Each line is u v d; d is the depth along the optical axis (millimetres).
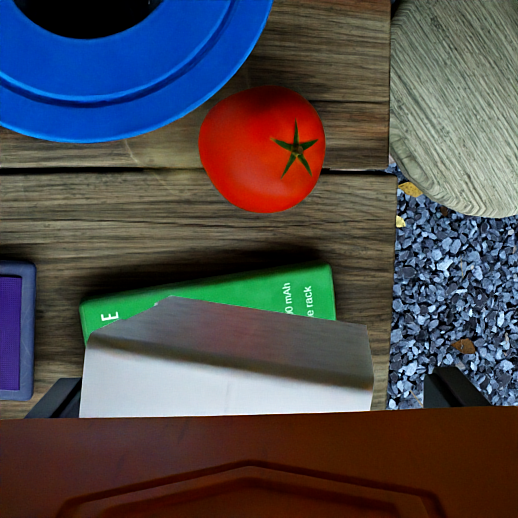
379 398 468
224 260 433
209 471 85
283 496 79
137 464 87
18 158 400
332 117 433
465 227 1361
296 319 203
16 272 399
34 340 417
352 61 431
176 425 101
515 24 832
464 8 815
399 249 1349
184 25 211
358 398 140
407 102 818
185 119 416
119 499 77
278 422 101
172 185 420
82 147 407
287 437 94
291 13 419
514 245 1390
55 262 413
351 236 447
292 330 184
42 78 205
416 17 805
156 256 425
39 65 204
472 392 149
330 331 191
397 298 1362
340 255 448
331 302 433
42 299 415
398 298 1356
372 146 441
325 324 201
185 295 414
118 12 399
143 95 212
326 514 74
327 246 445
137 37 209
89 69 207
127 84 210
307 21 421
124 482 81
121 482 82
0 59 201
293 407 141
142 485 81
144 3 312
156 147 415
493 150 849
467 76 828
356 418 101
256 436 95
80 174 409
